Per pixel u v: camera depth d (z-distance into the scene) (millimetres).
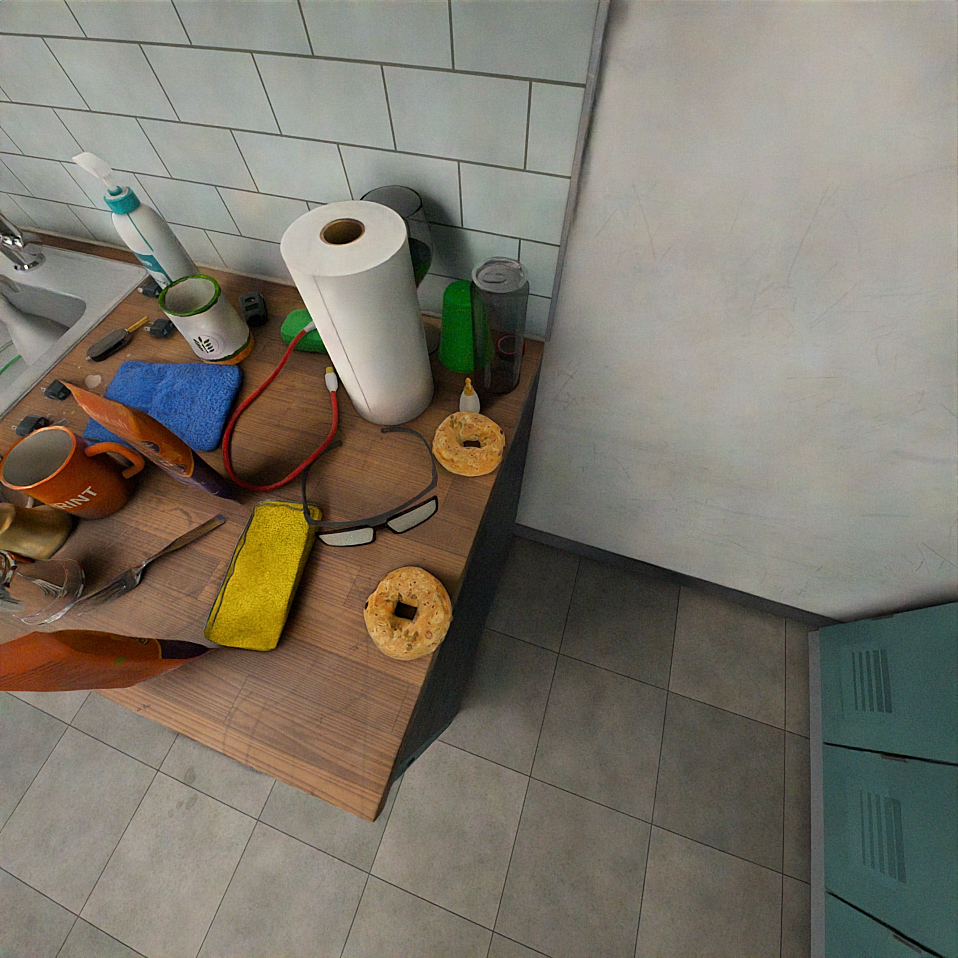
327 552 472
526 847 1030
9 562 397
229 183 557
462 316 520
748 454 703
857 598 1023
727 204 402
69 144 584
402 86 397
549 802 1072
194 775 1112
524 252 508
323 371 600
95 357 611
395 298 394
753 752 1112
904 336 452
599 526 1151
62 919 973
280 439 546
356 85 408
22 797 1091
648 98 354
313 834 1049
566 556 1380
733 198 396
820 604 1123
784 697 1172
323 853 1031
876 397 529
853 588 985
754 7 290
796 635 1248
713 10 298
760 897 972
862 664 1003
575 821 1052
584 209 451
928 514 682
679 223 431
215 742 386
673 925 954
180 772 1116
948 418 519
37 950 946
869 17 276
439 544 474
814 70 307
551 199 444
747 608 1289
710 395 619
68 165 619
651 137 377
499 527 773
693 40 315
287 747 384
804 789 1070
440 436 508
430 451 505
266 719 395
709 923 954
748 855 1010
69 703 1199
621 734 1140
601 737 1138
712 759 1107
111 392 571
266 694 405
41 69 495
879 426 565
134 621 440
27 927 966
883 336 460
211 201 594
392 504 499
